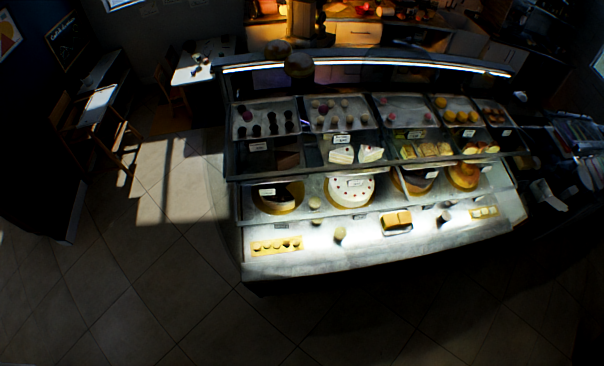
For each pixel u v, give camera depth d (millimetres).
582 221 1849
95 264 1762
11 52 1012
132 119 2620
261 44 2151
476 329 1479
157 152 2350
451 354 1408
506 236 1265
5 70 1006
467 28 2394
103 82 2411
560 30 2234
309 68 652
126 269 1760
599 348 890
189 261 1815
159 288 1699
